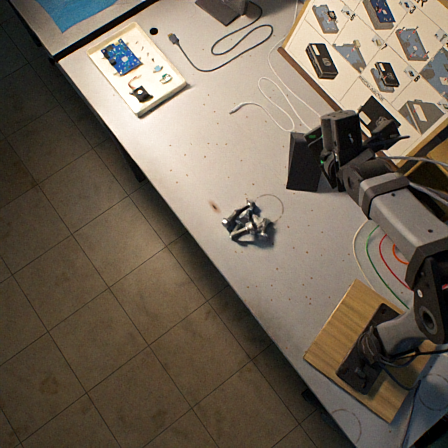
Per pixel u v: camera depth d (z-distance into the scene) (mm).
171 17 1124
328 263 933
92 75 1077
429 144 1011
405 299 909
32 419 1589
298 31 1012
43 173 1870
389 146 755
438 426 1417
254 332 1668
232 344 1656
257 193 982
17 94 1984
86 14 1128
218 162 1005
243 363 1636
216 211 970
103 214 1813
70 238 1785
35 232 1794
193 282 1726
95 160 1885
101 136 1918
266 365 1633
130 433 1572
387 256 936
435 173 963
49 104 1967
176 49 1096
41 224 1804
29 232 1794
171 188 988
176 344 1659
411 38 831
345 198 976
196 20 1120
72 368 1638
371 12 867
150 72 1074
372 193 608
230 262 937
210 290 1716
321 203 973
